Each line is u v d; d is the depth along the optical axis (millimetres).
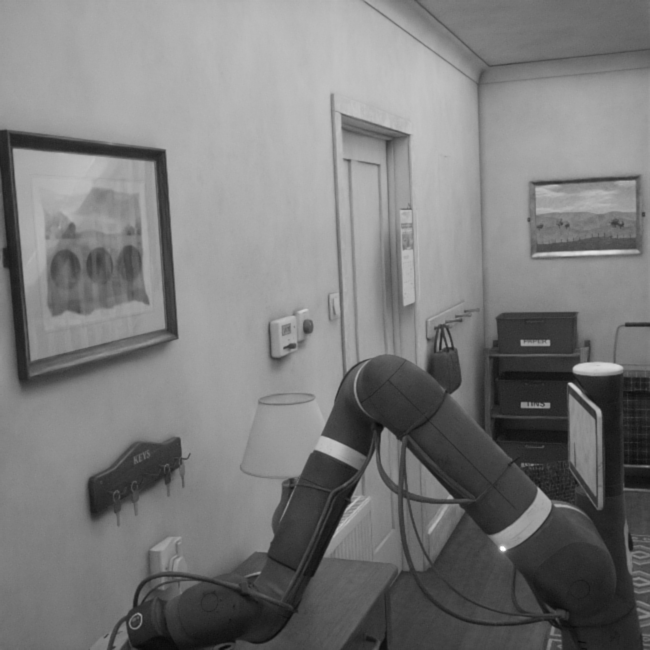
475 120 5566
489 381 5447
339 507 1447
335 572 2197
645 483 5423
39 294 1577
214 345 2218
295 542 1426
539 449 5415
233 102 2328
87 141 1686
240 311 2360
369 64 3463
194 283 2123
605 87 5393
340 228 3085
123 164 1831
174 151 2037
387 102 3697
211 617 1278
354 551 2851
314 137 2889
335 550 2681
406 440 1313
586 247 5539
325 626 1904
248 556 2397
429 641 3524
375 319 3904
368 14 3454
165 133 2000
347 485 1405
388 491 4080
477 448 1319
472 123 5471
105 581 1769
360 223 3666
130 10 1868
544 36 4694
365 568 2213
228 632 1283
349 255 3572
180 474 1978
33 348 1561
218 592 1290
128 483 1806
